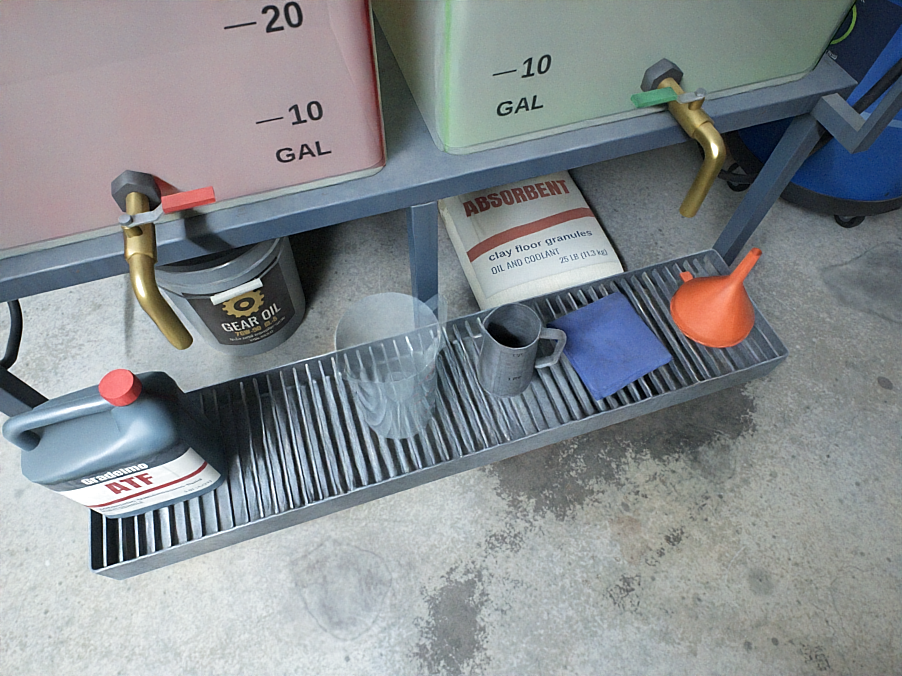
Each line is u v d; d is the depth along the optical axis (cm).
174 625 103.1
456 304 139.1
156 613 104.1
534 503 114.5
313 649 101.3
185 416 79.3
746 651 101.2
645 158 165.4
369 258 146.3
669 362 105.3
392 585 106.7
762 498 115.1
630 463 118.8
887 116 80.0
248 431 97.1
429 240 87.0
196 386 127.6
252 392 106.9
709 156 70.1
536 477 117.2
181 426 76.8
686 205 76.9
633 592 106.1
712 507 114.2
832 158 130.6
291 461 101.9
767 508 114.1
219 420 98.4
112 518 88.8
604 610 104.6
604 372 102.2
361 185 76.3
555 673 99.5
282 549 109.9
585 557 109.3
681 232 151.0
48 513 113.3
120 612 104.2
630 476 117.4
